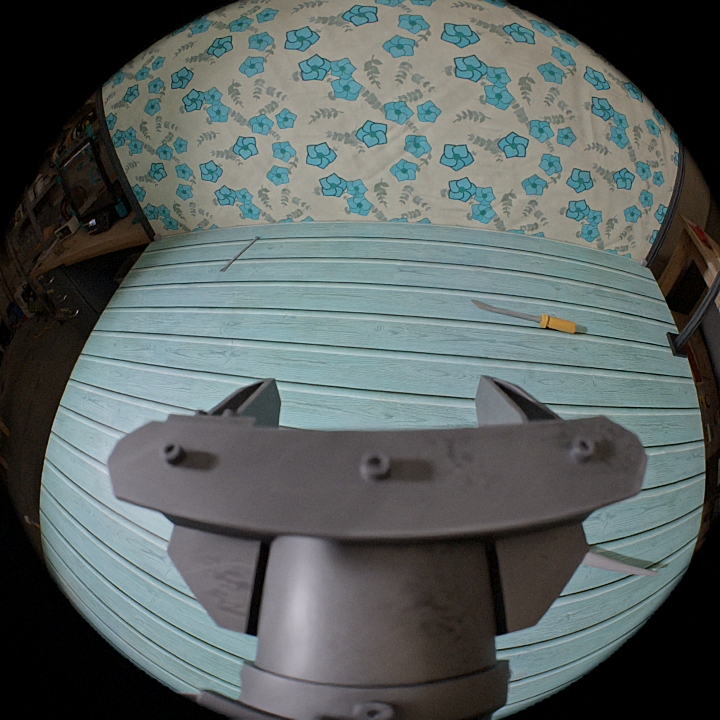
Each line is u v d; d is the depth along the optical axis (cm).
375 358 51.7
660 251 123.4
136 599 30.1
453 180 59.6
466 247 65.3
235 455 5.2
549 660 22.3
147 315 62.8
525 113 42.2
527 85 36.6
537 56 29.3
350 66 40.4
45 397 157.8
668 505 31.1
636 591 24.2
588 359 48.2
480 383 12.3
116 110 39.8
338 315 57.2
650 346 48.2
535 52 28.5
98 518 37.7
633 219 52.7
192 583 5.6
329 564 5.1
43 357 182.3
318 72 41.8
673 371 44.4
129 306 65.7
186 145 55.4
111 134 46.7
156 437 5.5
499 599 5.6
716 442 77.5
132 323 62.1
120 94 35.1
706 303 33.7
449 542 5.6
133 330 60.8
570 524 6.5
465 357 50.5
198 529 6.9
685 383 42.4
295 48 36.6
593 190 51.4
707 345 106.6
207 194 68.5
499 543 6.5
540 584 5.4
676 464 34.6
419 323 54.9
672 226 104.9
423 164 57.6
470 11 23.7
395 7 26.6
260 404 10.9
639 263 61.7
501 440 5.3
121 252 149.9
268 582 5.7
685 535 25.5
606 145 40.6
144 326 61.0
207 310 61.2
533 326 52.8
